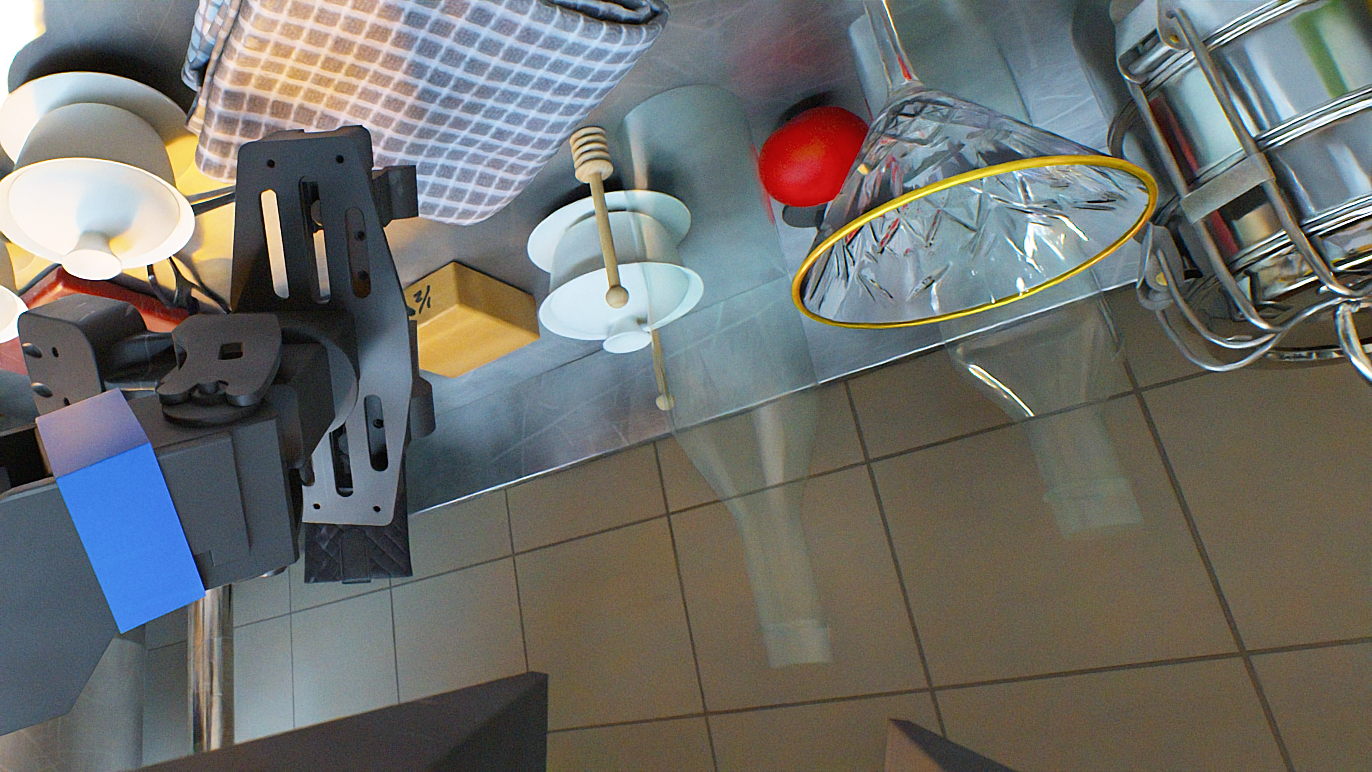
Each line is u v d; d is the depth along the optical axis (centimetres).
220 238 63.9
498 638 85.0
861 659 63.8
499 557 87.0
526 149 45.8
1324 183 36.5
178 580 24.8
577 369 84.2
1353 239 35.6
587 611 79.2
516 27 38.6
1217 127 40.0
